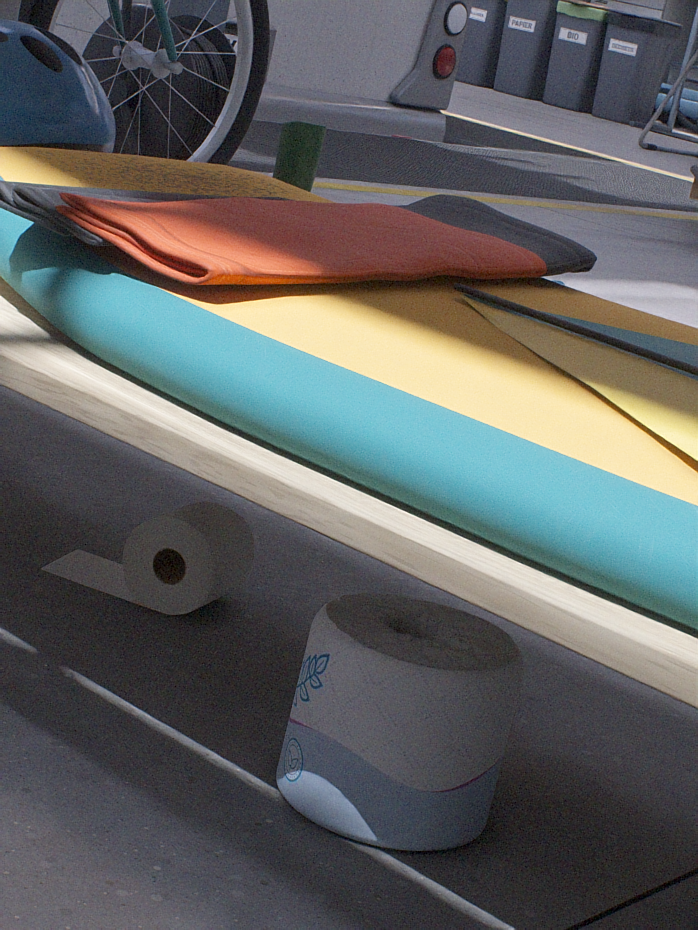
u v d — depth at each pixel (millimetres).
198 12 3363
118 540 1360
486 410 868
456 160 5296
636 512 783
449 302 1128
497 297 1128
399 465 845
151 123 2993
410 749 950
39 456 1525
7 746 988
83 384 957
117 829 925
